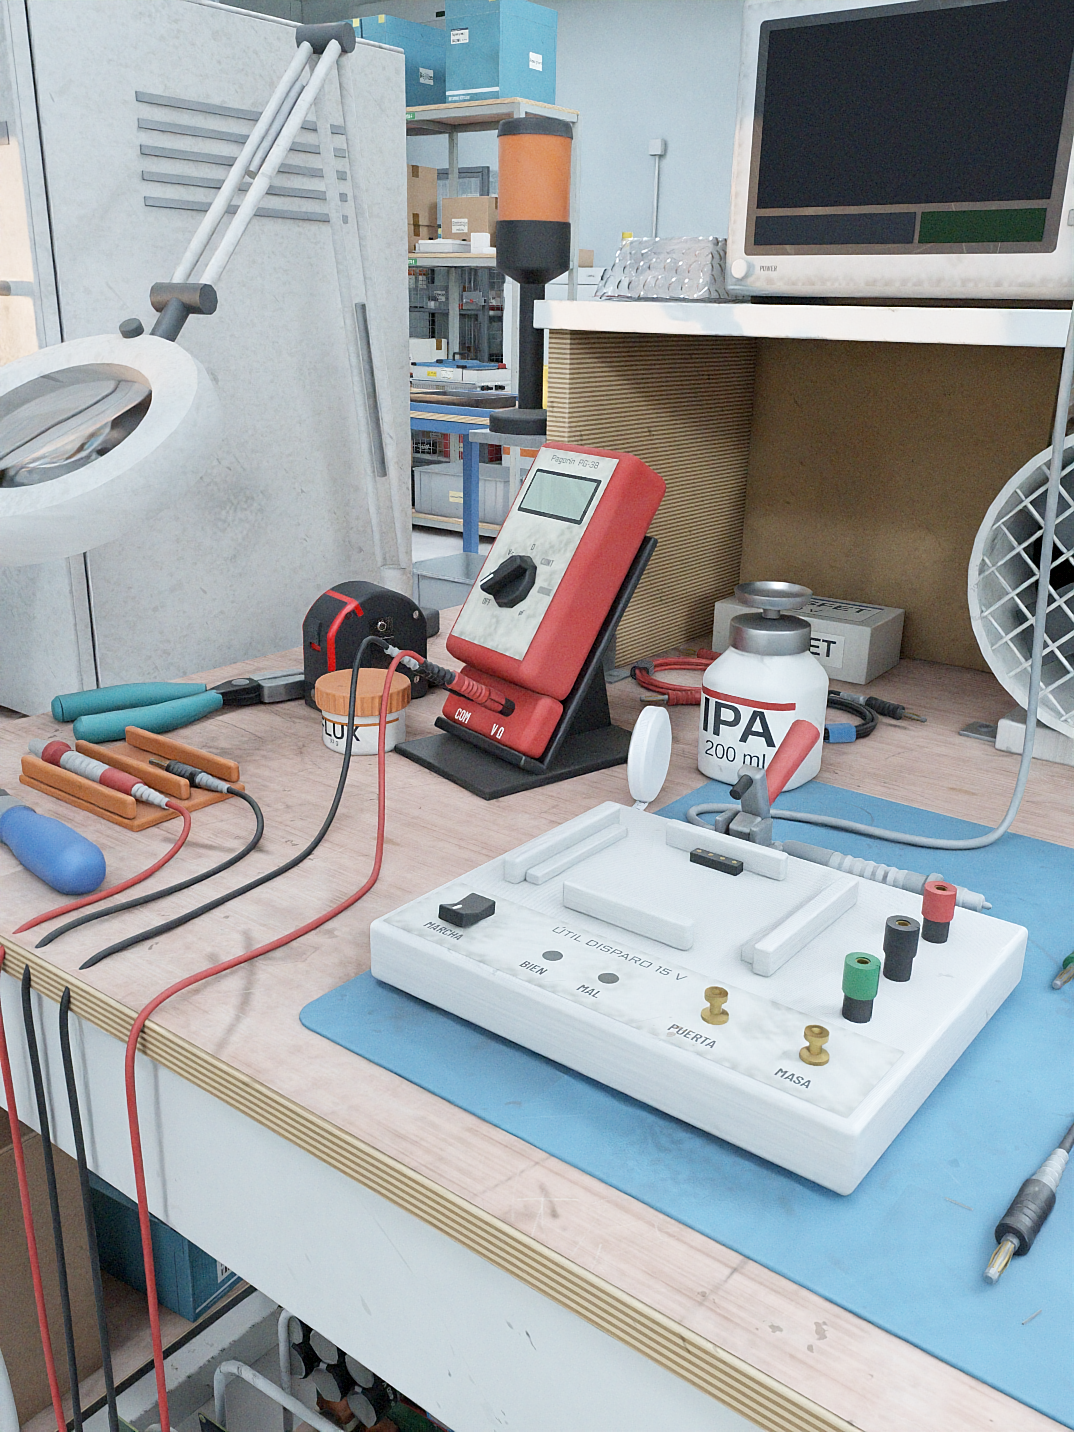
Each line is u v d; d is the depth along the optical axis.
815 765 0.735
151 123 0.844
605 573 0.719
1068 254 0.639
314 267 0.980
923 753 0.794
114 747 0.755
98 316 0.843
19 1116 0.584
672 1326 0.347
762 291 0.745
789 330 0.718
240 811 0.681
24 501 0.613
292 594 1.033
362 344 0.927
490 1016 0.467
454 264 5.661
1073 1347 0.341
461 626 0.756
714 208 7.065
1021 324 0.642
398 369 1.076
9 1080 0.559
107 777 0.681
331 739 0.768
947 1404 0.324
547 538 0.731
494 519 5.922
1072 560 0.740
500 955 0.473
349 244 1.003
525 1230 0.380
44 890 0.587
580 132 5.594
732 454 1.033
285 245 0.954
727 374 0.999
